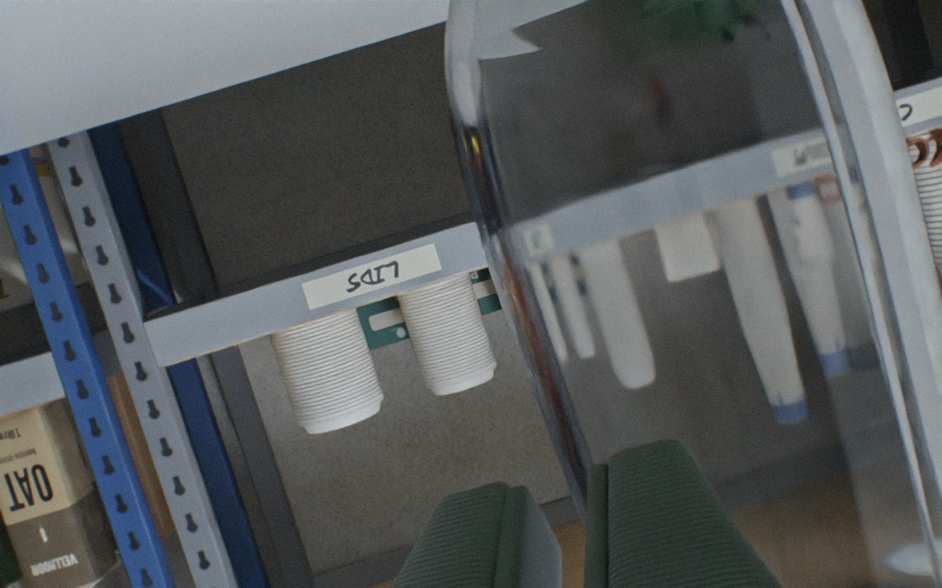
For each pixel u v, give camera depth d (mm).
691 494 58
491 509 63
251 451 1602
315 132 1633
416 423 1668
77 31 665
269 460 1604
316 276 1175
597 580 56
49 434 1199
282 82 1627
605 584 56
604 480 62
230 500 1605
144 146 1568
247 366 1651
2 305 1371
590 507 61
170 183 1573
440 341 1354
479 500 64
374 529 1675
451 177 1646
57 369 1170
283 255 1643
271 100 1627
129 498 1180
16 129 942
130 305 1167
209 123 1626
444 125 1641
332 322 1256
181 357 1174
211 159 1629
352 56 1629
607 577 57
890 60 1664
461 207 1650
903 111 1191
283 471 1664
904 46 1607
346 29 948
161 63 846
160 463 1179
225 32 803
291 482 1665
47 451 1196
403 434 1668
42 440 1195
